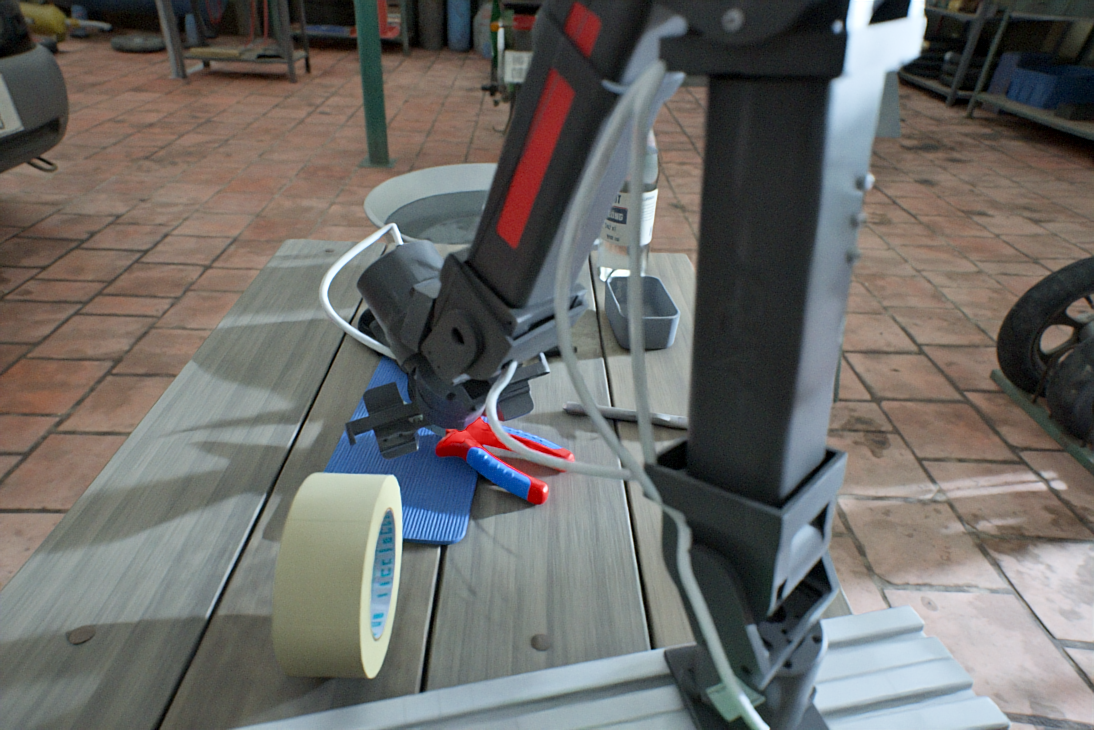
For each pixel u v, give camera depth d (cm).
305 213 323.6
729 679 33.5
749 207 27.3
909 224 339.7
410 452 58.8
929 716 41.0
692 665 41.2
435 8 705.0
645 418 33.3
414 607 50.9
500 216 37.4
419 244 49.1
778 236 26.9
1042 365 205.4
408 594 51.8
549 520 58.6
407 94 547.0
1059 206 368.8
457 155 413.8
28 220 302.8
